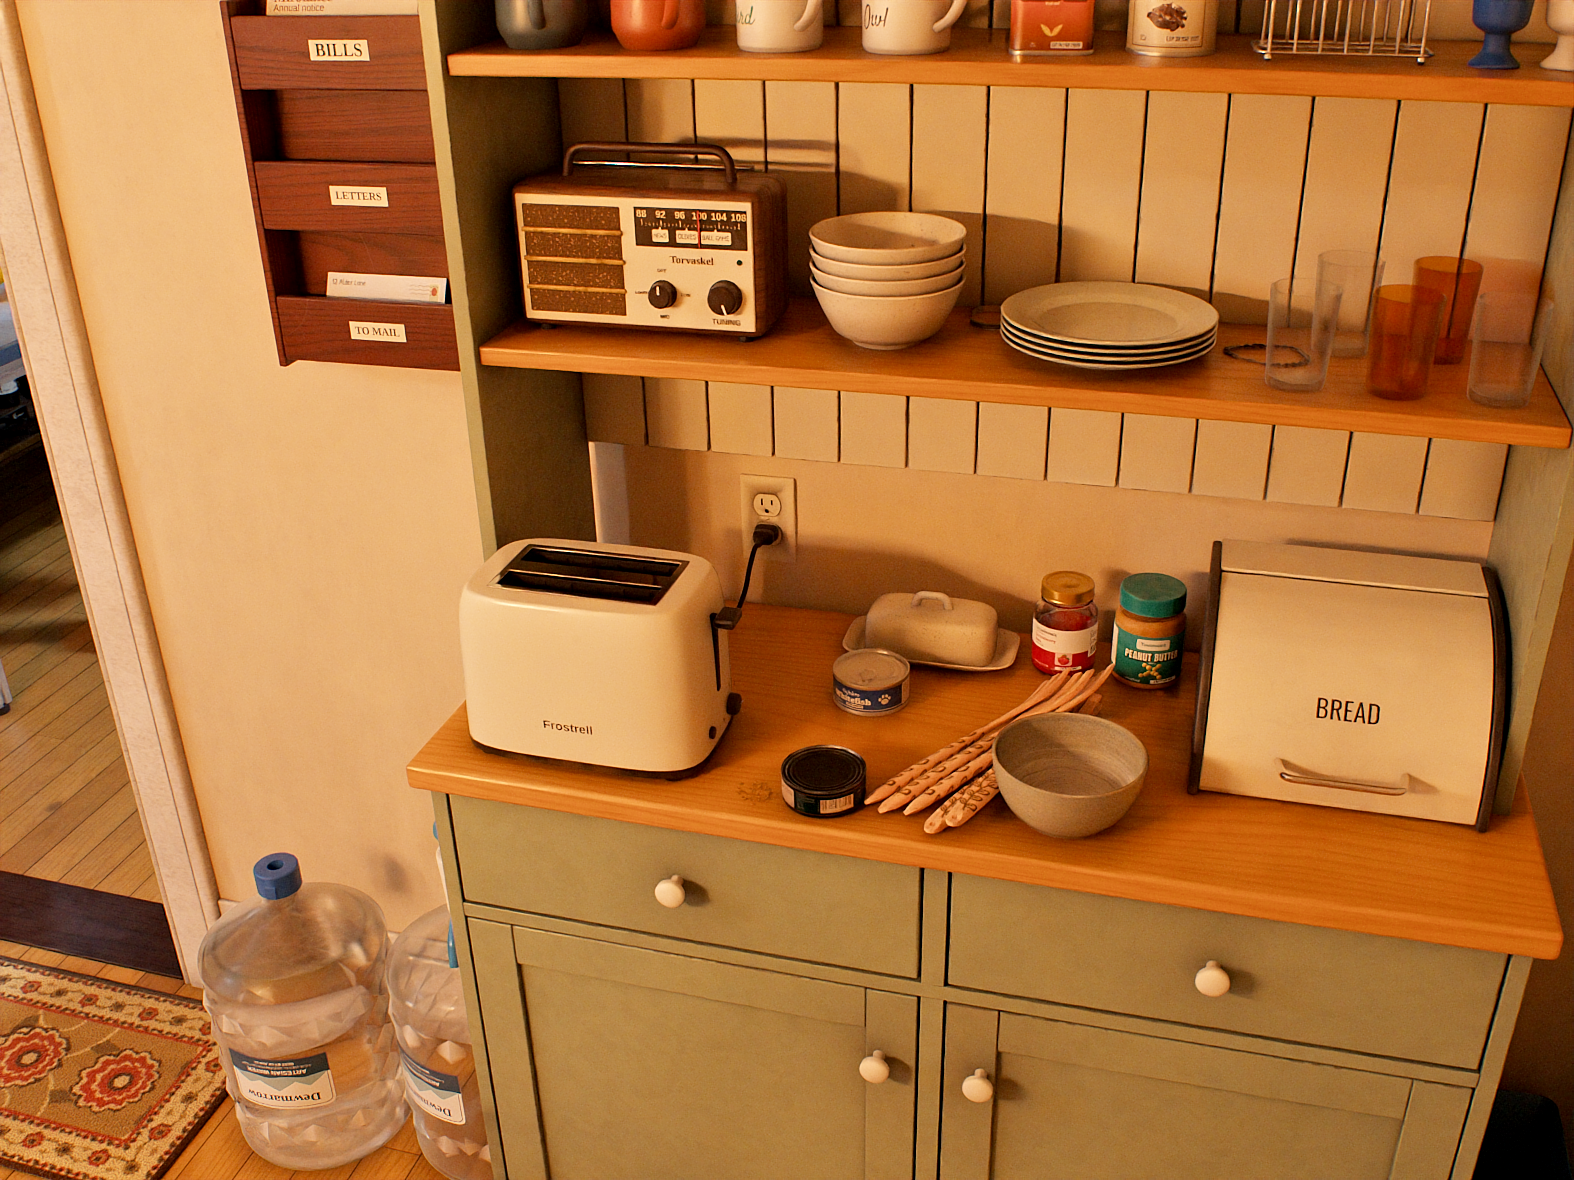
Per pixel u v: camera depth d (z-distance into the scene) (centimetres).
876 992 157.1
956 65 130.0
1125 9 146.9
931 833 146.1
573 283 155.5
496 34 151.7
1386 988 139.7
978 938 150.2
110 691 231.3
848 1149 169.7
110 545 217.3
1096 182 155.1
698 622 150.3
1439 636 146.5
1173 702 166.5
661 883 155.2
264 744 229.1
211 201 189.4
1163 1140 156.4
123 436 210.2
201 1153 224.0
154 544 217.5
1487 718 142.3
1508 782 144.4
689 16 139.4
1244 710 147.8
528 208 153.2
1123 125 151.8
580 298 156.1
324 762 227.3
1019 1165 163.6
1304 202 150.3
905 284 144.3
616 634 147.8
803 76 134.0
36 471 471.5
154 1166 221.1
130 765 237.5
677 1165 178.9
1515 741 142.3
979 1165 164.2
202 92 182.9
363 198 175.6
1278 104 146.9
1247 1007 145.0
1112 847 143.4
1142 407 138.9
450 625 208.8
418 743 220.2
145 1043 244.3
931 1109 162.4
